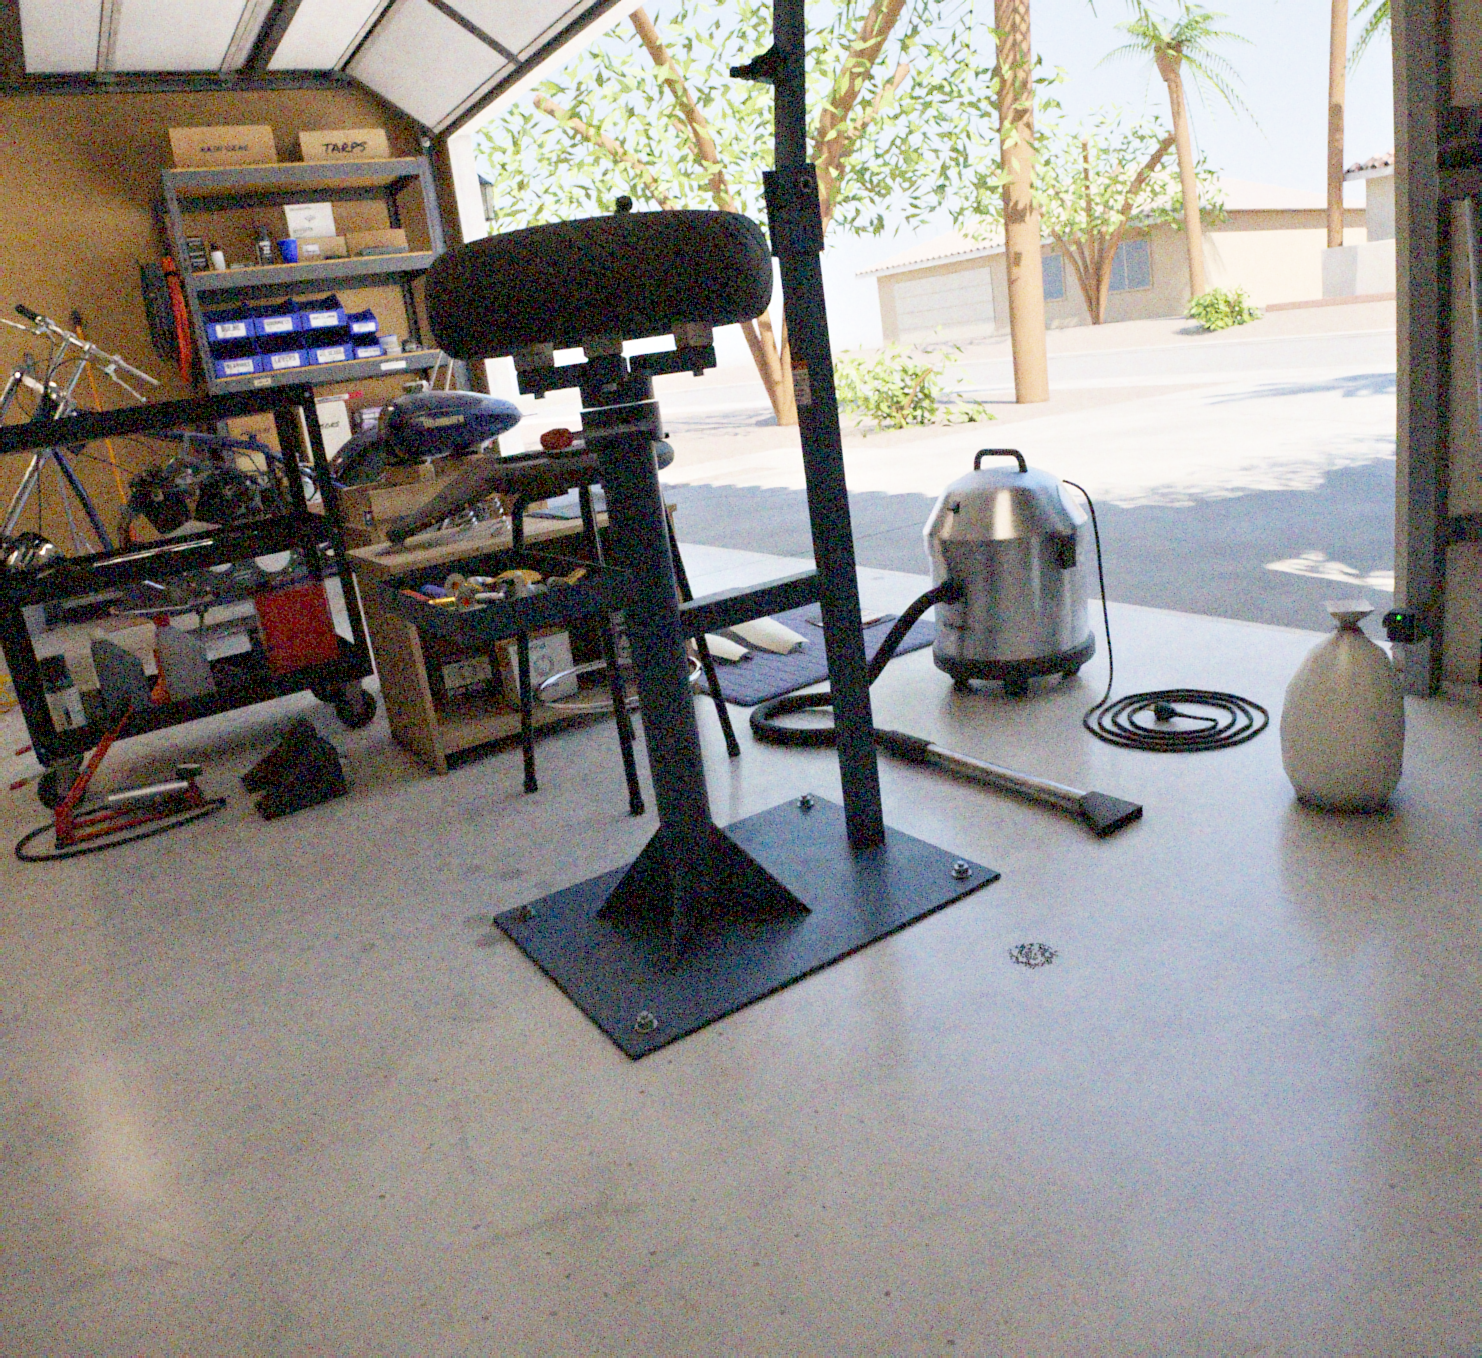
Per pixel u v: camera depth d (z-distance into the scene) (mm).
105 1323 900
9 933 1718
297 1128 1149
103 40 4163
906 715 2220
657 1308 866
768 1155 1032
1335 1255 819
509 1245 953
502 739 2410
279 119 5306
